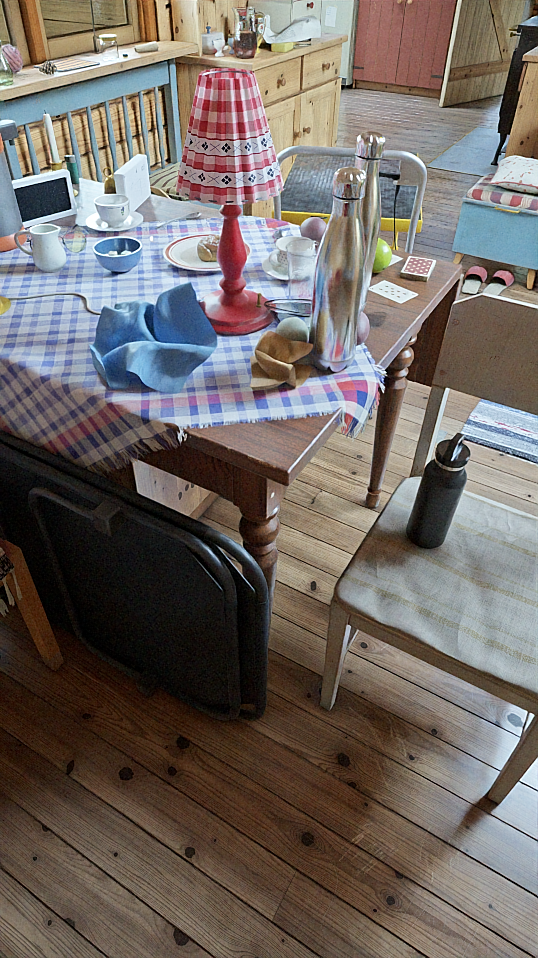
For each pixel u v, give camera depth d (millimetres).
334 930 1080
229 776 1270
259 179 961
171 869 1147
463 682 1428
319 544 1735
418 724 1354
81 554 1225
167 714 1368
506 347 1078
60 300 1228
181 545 999
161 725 1349
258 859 1160
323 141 3249
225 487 1021
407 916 1095
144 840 1183
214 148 931
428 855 1166
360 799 1239
